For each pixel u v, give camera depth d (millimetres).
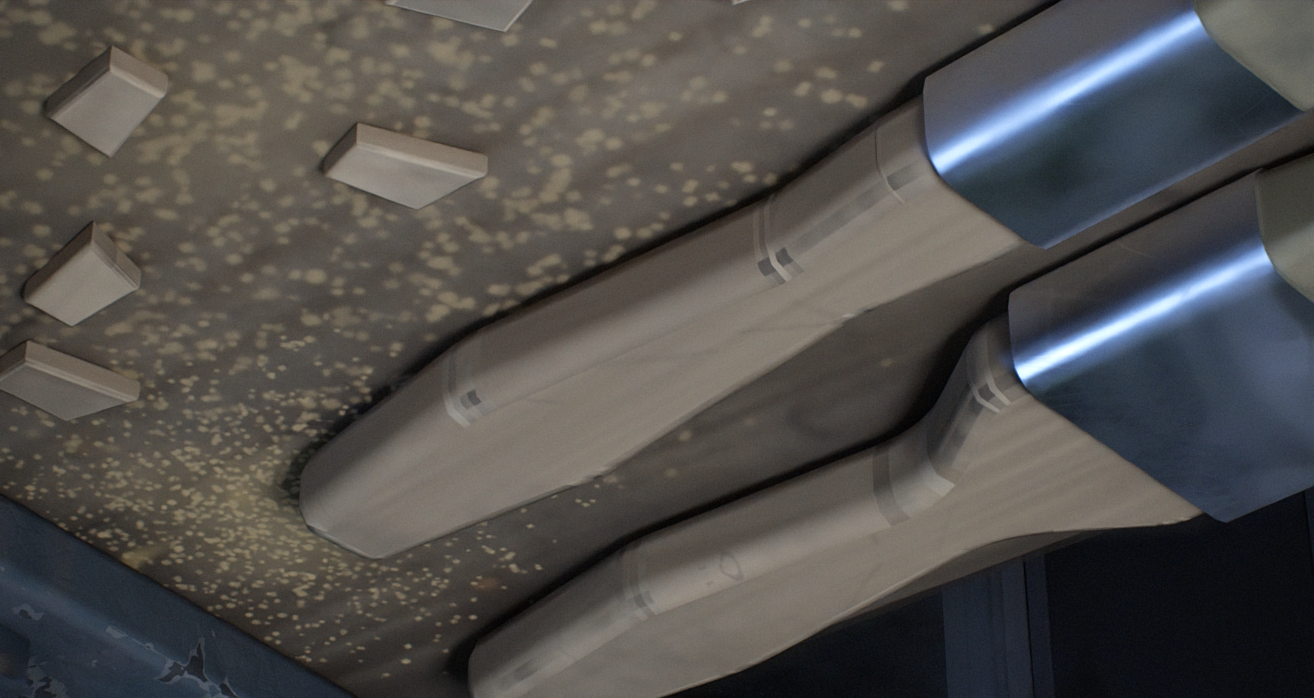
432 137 418
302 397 466
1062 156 394
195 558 501
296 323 451
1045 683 957
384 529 466
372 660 526
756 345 429
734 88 410
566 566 503
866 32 402
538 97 412
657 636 491
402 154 415
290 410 468
